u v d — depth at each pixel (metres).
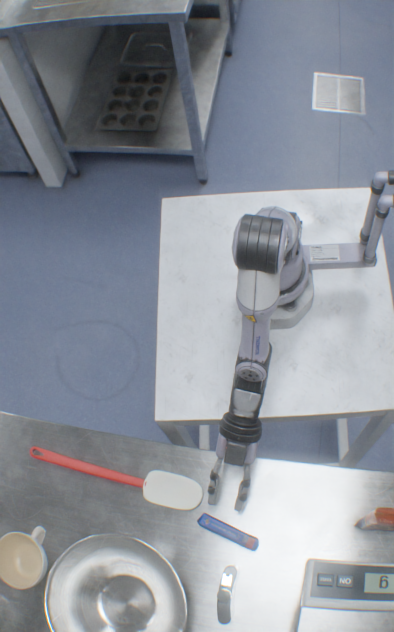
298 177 2.293
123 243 2.256
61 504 0.975
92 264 2.233
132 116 2.220
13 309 2.193
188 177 2.354
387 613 0.760
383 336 1.016
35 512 0.972
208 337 1.056
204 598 0.881
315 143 2.359
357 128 2.373
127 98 2.253
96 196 2.371
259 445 1.871
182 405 1.008
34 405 2.017
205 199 1.182
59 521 0.962
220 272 1.108
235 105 2.498
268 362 0.790
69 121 2.284
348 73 2.522
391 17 2.694
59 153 2.345
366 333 1.022
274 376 1.011
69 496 0.980
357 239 1.104
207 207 1.173
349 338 1.023
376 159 2.293
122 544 0.881
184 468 0.981
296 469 0.957
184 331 1.066
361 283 1.064
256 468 0.967
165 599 0.872
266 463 0.968
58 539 0.948
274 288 0.687
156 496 0.952
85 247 2.270
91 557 0.891
